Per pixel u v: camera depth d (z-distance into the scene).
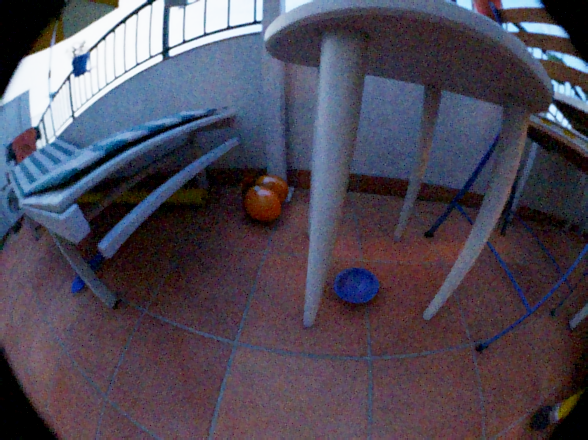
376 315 0.364
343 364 0.287
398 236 0.536
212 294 0.400
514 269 0.410
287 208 0.679
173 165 0.792
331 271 0.462
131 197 0.687
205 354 0.288
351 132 0.148
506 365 0.195
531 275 0.371
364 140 0.650
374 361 0.287
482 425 0.115
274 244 0.536
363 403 0.225
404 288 0.414
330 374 0.273
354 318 0.362
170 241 0.534
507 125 0.122
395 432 0.171
